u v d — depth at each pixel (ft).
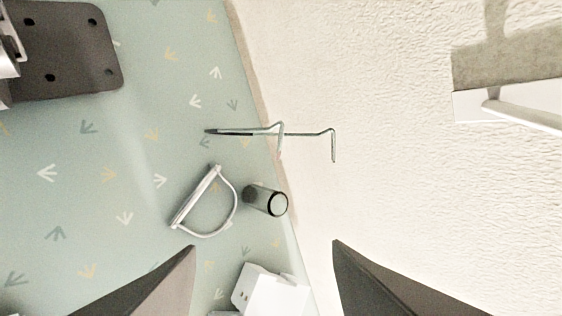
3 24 0.446
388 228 0.930
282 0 0.909
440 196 0.739
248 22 1.093
